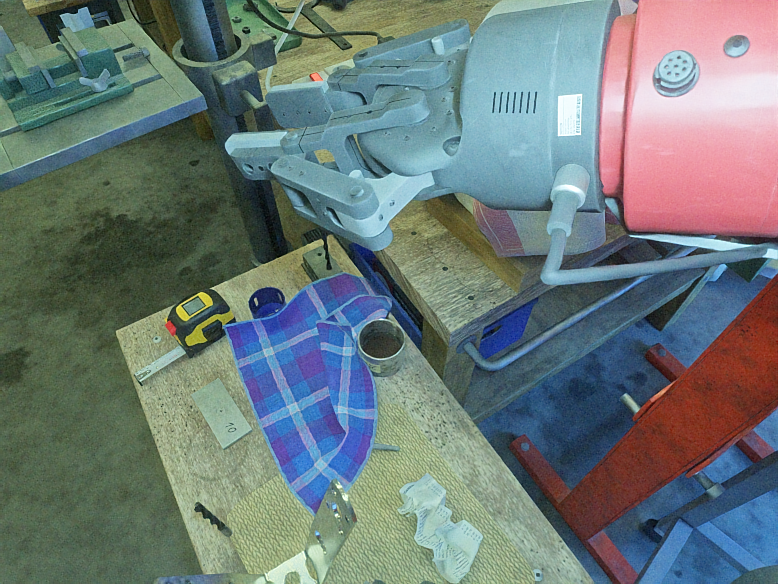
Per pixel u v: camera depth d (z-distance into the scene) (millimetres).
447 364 833
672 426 806
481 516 583
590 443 1449
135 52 687
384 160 205
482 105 177
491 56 176
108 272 1829
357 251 1245
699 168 150
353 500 595
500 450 1440
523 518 585
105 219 1984
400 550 563
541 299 1365
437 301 704
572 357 1269
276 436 641
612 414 1499
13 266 1849
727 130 142
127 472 1411
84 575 1262
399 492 600
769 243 178
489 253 716
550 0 515
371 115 211
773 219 155
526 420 1491
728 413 697
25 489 1385
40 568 1271
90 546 1301
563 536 1307
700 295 1748
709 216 162
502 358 789
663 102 146
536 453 1394
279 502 594
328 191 195
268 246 1032
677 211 164
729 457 1421
